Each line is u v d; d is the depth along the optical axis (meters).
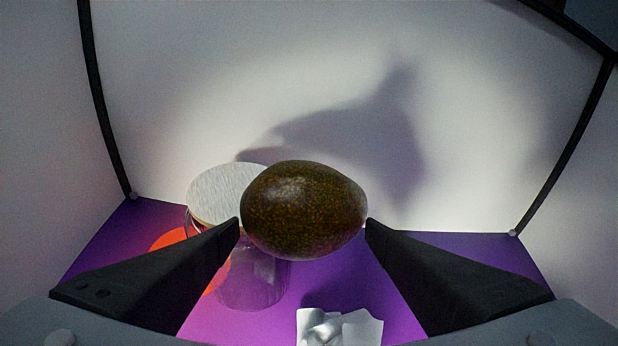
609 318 0.199
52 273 0.287
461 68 0.337
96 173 0.429
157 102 0.411
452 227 0.551
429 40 0.320
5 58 0.167
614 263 0.224
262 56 0.360
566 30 0.246
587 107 0.311
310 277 0.435
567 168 0.386
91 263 0.362
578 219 0.337
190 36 0.339
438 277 0.067
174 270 0.072
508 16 0.267
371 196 0.506
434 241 0.531
